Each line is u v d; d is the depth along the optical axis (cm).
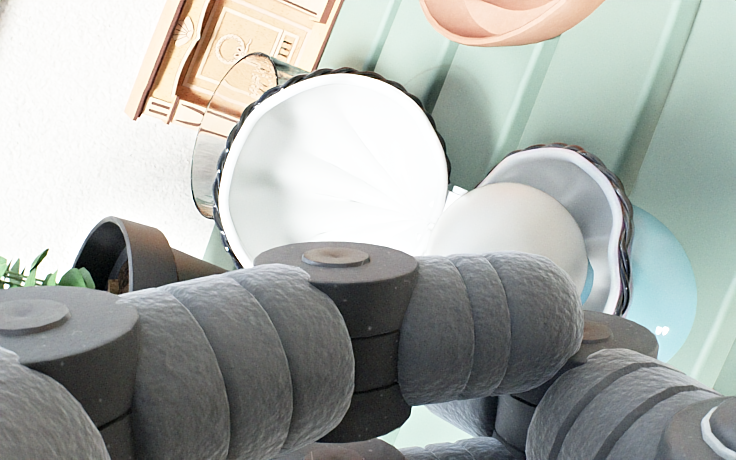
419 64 38.3
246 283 8.2
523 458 10.5
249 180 26.3
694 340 22.9
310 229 27.8
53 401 5.5
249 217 26.1
